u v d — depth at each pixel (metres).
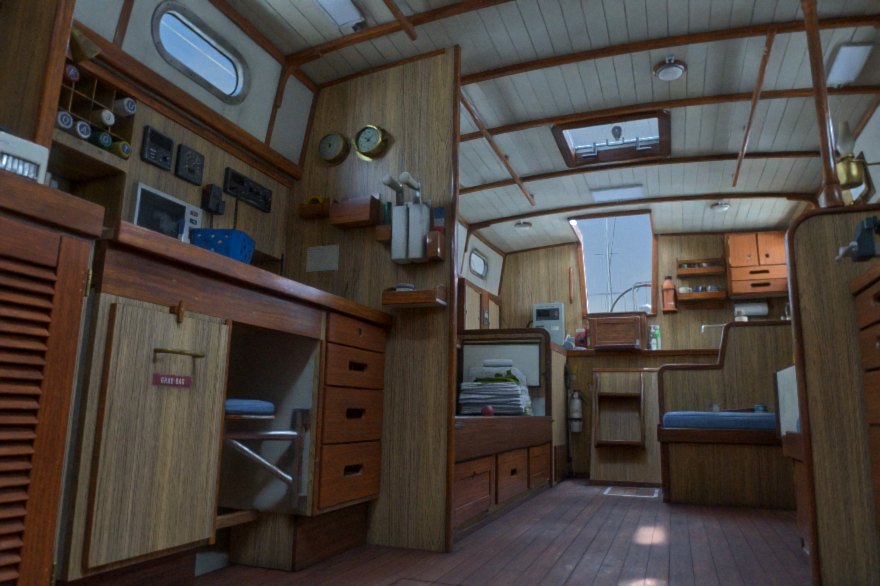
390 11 2.203
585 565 1.910
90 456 1.106
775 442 3.043
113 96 1.770
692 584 1.703
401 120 2.446
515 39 2.384
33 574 0.974
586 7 2.184
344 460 1.934
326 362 1.872
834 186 1.822
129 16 1.751
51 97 1.292
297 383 1.869
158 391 1.243
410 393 2.214
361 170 2.470
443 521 2.082
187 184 2.016
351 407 1.997
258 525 1.827
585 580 1.737
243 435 1.732
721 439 3.135
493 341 4.140
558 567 1.881
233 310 1.499
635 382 4.356
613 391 4.374
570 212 4.440
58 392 1.036
